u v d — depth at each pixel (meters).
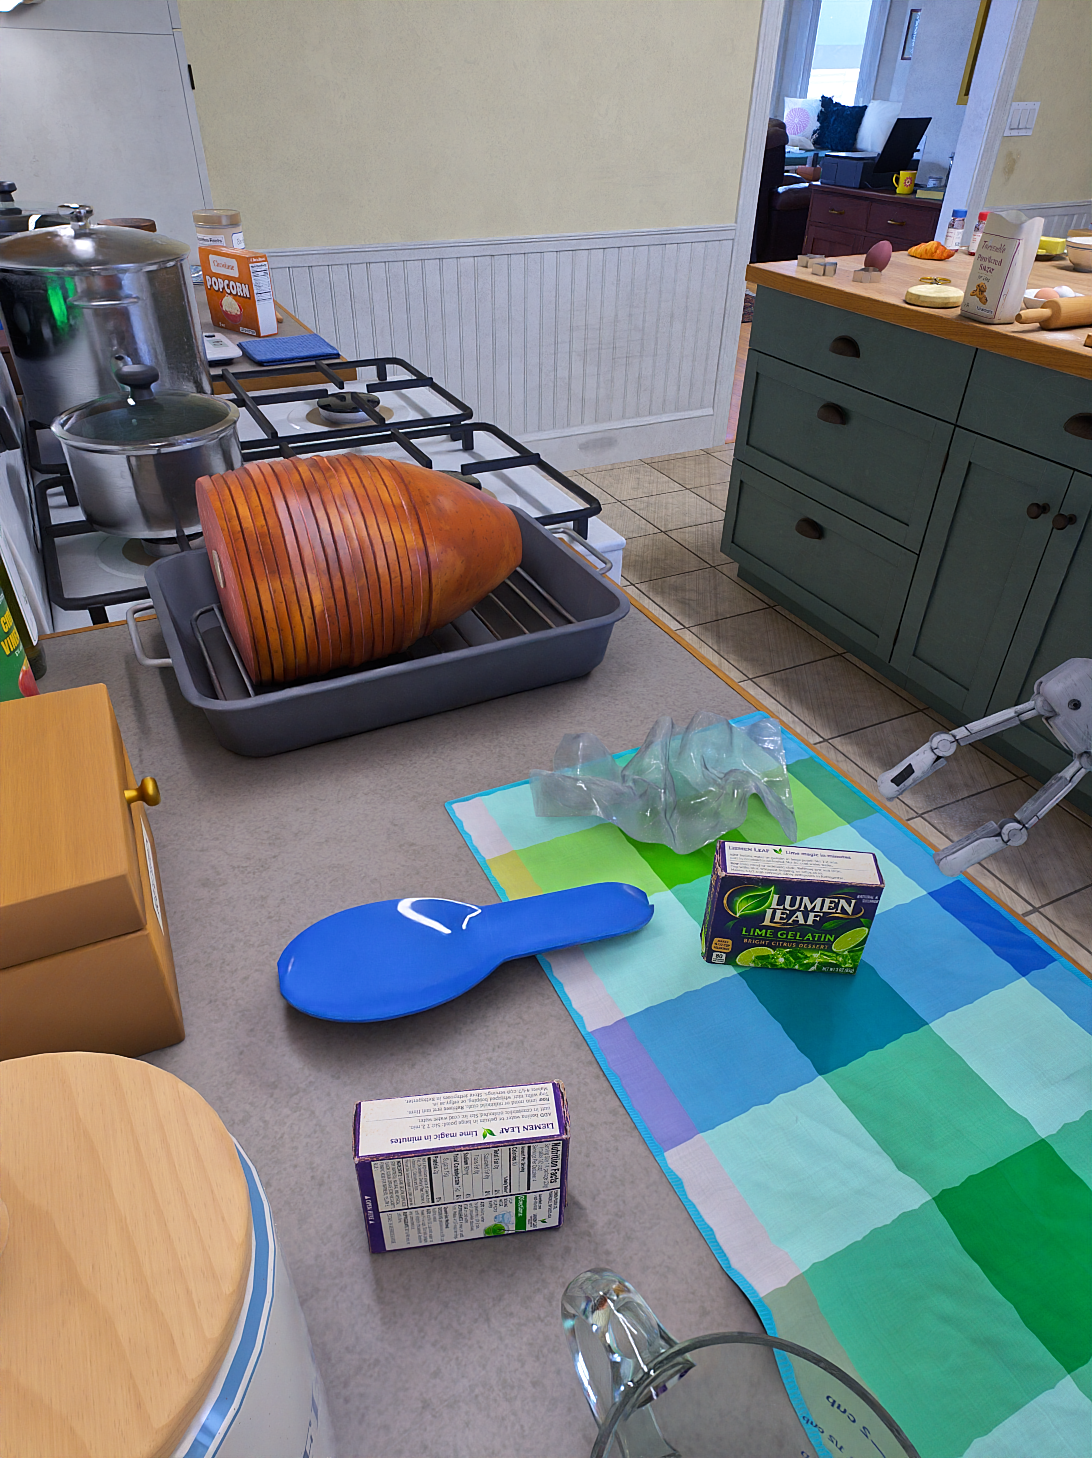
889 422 2.178
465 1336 0.378
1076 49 3.807
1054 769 2.009
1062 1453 0.350
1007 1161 0.438
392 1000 0.494
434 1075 0.473
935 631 2.219
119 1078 0.267
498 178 3.076
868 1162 0.439
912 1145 0.447
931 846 0.619
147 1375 0.208
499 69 2.911
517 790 0.659
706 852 0.609
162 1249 0.229
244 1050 0.484
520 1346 0.375
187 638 0.810
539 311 3.376
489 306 3.281
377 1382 0.364
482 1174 0.377
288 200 2.843
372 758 0.688
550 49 2.945
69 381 1.143
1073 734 0.455
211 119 2.655
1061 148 4.036
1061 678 0.453
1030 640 1.982
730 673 2.521
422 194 2.999
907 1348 0.377
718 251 3.565
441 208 3.047
